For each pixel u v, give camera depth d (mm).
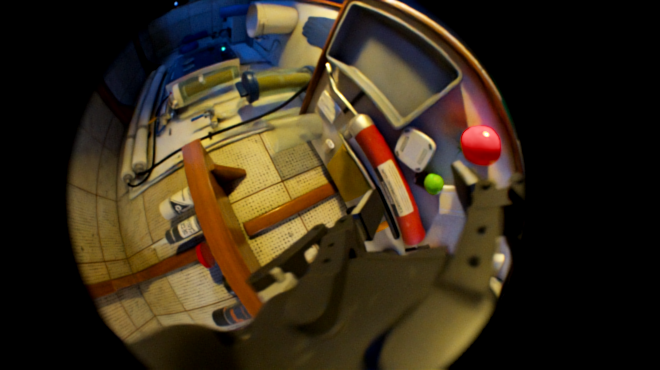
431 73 78
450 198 138
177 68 378
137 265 276
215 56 437
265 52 611
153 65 408
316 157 558
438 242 181
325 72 270
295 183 513
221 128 436
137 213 331
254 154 504
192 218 315
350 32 131
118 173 313
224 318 256
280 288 57
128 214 311
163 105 432
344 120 315
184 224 302
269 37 474
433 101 94
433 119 125
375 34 100
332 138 393
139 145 301
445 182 146
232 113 503
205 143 450
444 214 161
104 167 197
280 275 61
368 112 241
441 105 98
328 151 420
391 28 67
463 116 70
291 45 410
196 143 286
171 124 428
